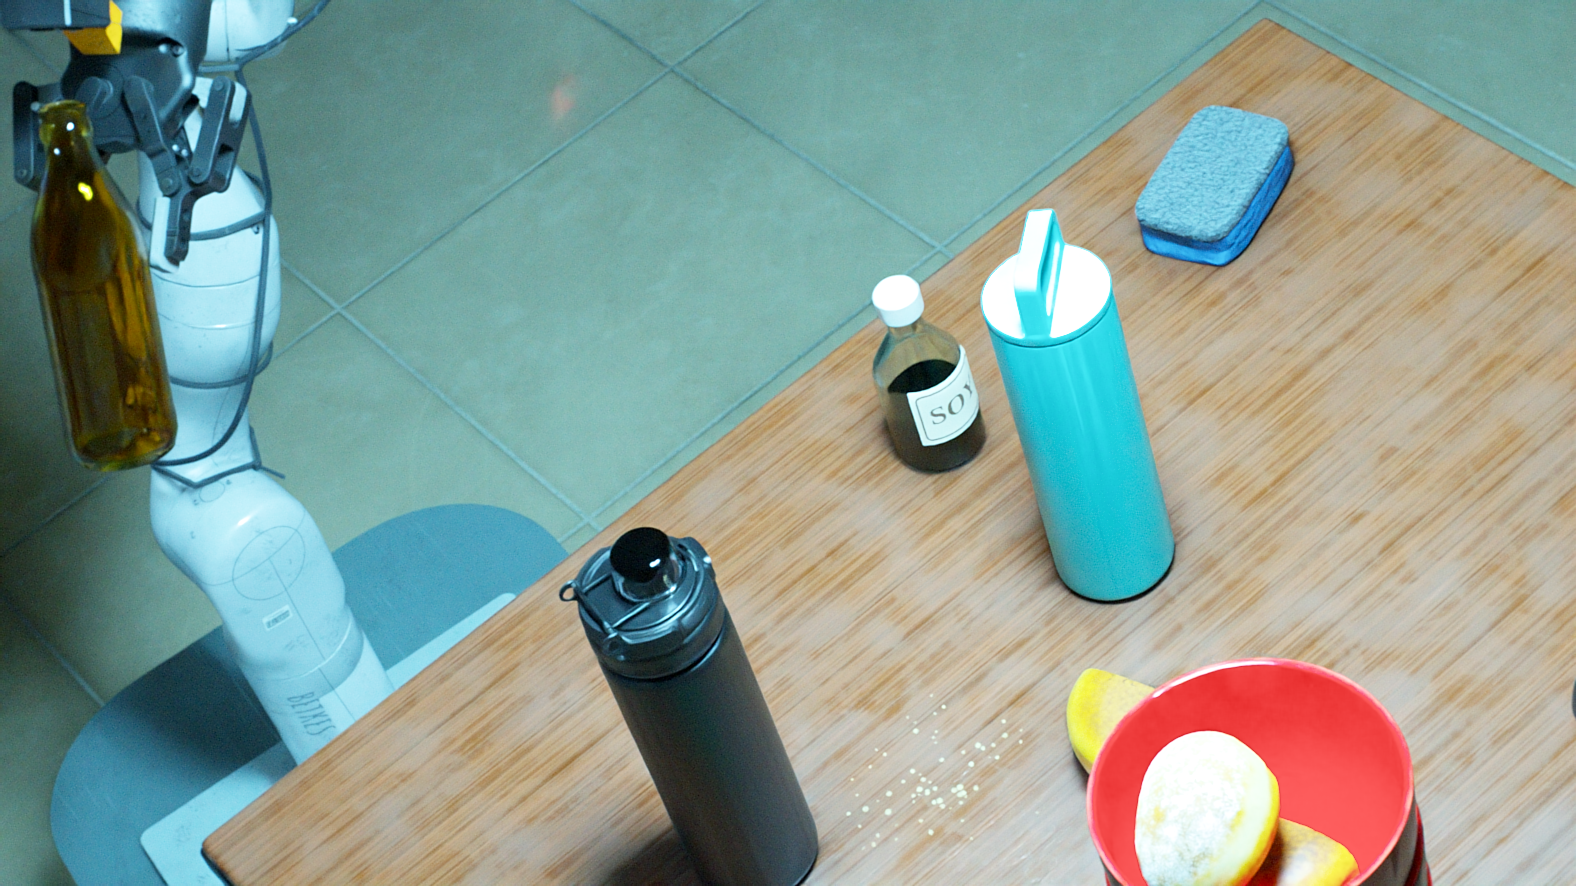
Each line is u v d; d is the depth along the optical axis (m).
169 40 1.751
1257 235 2.066
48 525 3.244
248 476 2.299
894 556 1.958
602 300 3.272
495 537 2.668
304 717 2.401
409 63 3.602
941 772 1.842
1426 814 1.747
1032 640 1.890
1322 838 1.502
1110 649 1.872
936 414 1.952
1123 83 3.303
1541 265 1.991
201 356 2.195
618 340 3.228
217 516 2.267
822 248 3.246
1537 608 1.820
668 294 3.255
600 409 3.169
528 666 1.969
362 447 3.212
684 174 3.370
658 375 3.181
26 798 3.007
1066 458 1.799
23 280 3.509
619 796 1.886
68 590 3.176
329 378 3.290
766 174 3.340
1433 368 1.957
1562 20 3.213
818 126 3.370
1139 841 1.471
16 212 3.591
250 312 2.186
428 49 3.611
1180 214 2.046
